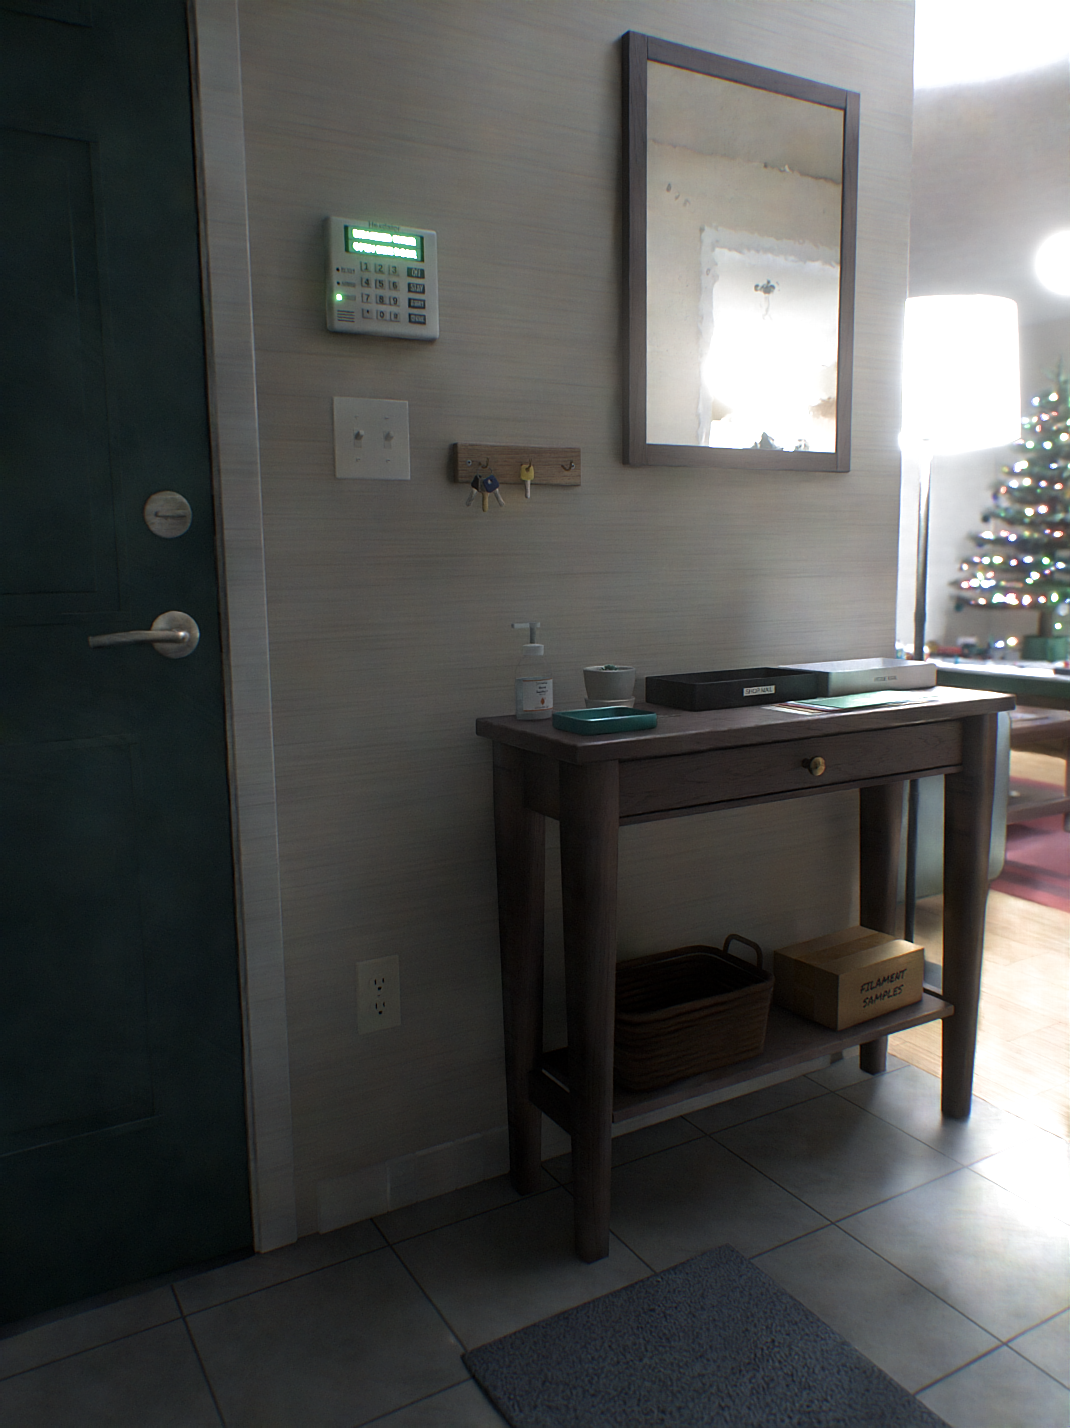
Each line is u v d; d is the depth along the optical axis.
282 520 1.532
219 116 1.419
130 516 1.431
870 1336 1.443
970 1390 1.347
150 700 1.471
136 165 1.387
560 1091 1.665
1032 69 3.234
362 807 1.642
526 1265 1.597
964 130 3.695
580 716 1.618
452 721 1.701
